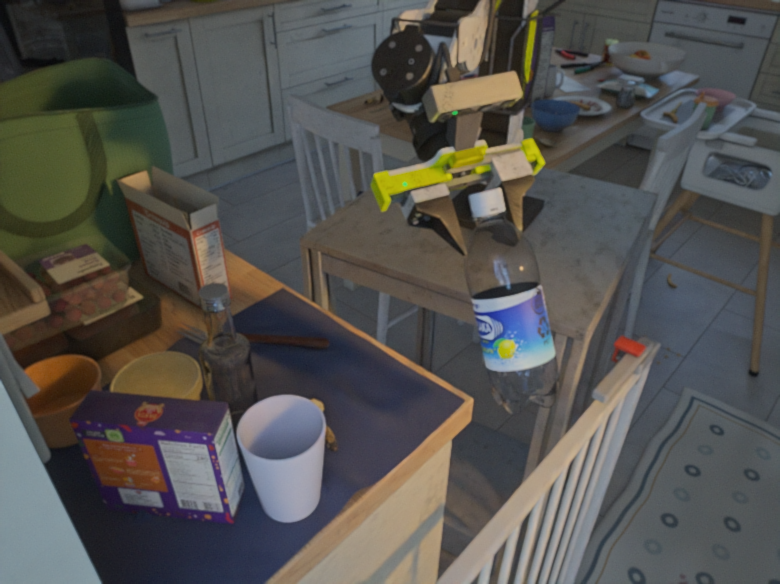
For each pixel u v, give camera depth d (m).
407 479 0.675
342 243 0.960
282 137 3.348
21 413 0.255
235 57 2.940
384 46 0.583
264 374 0.757
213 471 0.538
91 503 0.602
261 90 3.130
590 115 1.997
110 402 0.536
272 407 0.582
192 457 0.530
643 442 1.832
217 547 0.565
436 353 2.155
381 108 2.030
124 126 0.846
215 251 0.827
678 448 1.805
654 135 3.576
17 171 0.761
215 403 0.537
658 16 3.287
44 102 0.914
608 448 1.079
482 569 0.735
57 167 0.800
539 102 1.915
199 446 0.520
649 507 1.638
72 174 0.820
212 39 2.812
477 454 1.473
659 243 2.245
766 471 1.741
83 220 0.861
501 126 0.913
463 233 0.990
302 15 3.133
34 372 0.680
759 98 3.127
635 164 3.548
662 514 1.621
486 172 0.632
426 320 1.536
